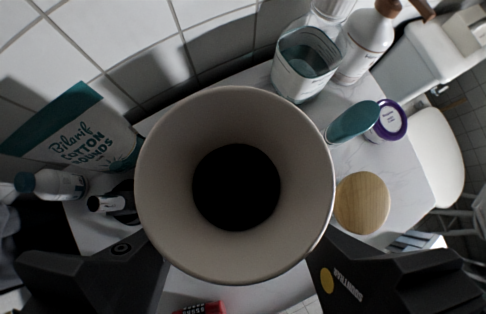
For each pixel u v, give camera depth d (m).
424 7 0.146
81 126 0.177
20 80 0.158
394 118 0.285
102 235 0.308
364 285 0.059
